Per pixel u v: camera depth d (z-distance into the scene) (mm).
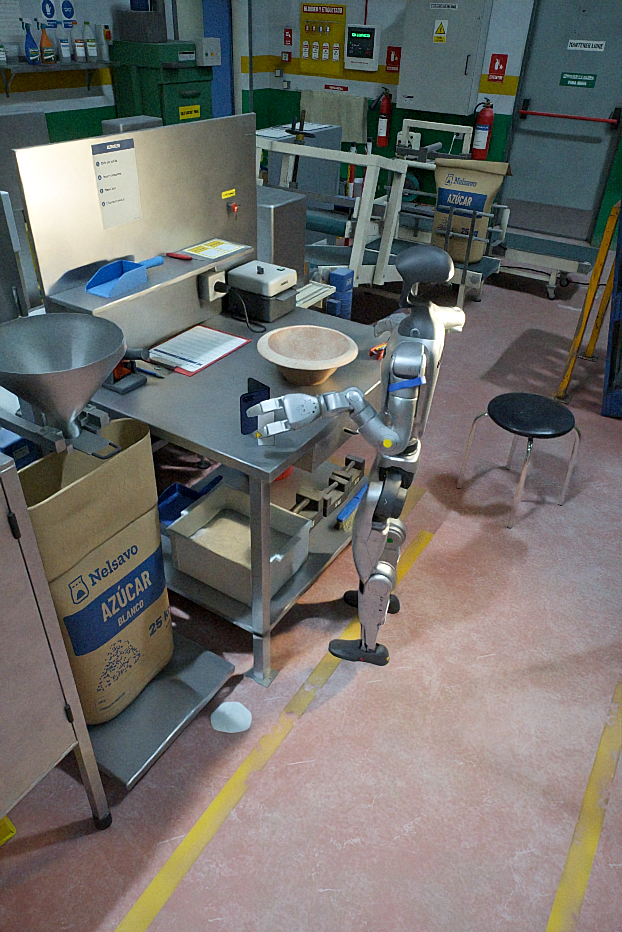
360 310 4707
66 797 1780
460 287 4558
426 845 1713
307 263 3143
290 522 2202
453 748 1938
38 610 1243
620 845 1733
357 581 2484
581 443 3349
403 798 1811
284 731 1961
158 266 1955
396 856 1688
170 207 1994
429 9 5801
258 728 1967
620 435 3427
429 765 1892
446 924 1569
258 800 1791
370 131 6801
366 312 4681
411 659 2196
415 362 1519
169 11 5748
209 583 2118
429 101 6155
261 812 1765
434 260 1504
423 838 1726
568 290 5204
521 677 2154
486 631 2308
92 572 1612
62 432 1457
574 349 3542
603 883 1657
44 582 1224
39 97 5001
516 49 5785
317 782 1838
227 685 2086
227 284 2354
